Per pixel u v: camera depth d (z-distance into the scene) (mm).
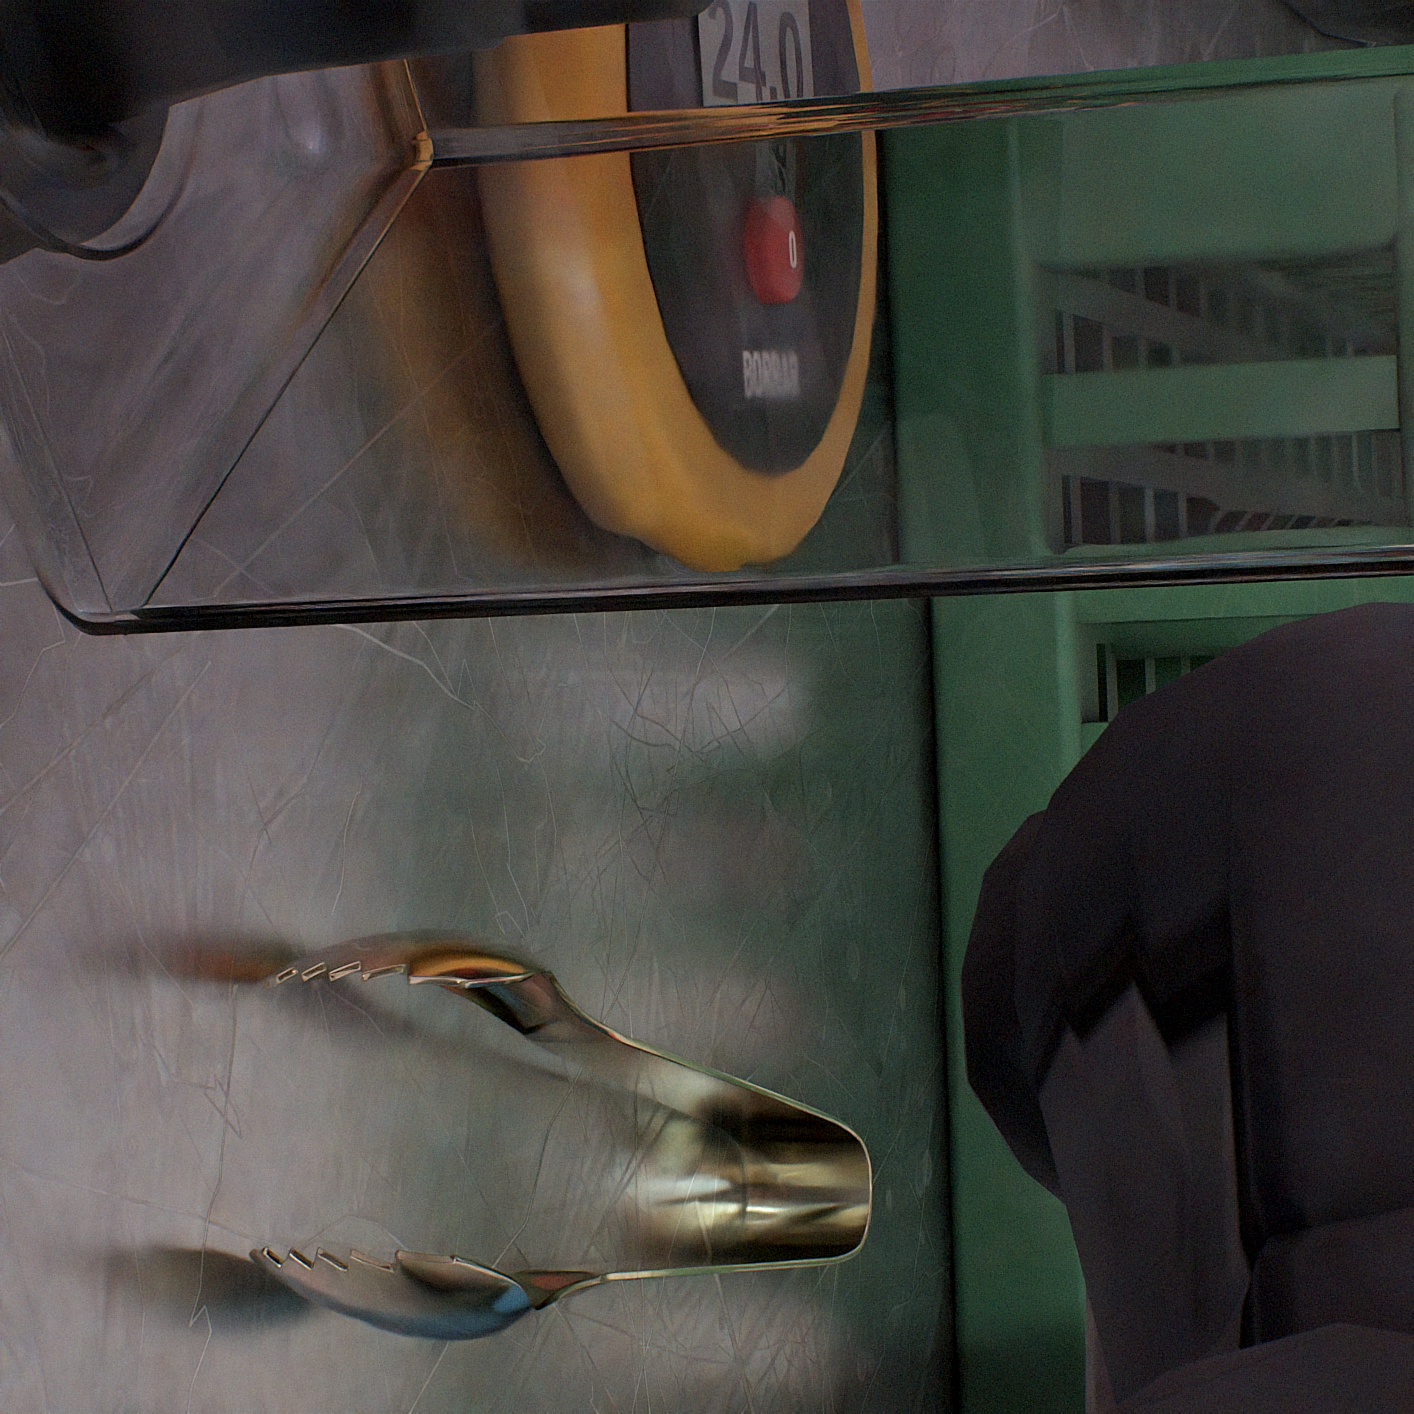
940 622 585
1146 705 77
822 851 536
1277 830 71
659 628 479
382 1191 397
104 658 346
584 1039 418
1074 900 76
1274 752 73
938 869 588
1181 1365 68
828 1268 532
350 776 394
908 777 575
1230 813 73
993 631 581
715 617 498
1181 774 74
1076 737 578
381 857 400
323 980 386
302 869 383
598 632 460
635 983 467
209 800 365
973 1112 584
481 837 425
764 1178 500
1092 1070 74
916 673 580
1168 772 75
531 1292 406
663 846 477
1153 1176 71
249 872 372
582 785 453
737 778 504
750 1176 501
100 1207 342
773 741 518
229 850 368
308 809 385
